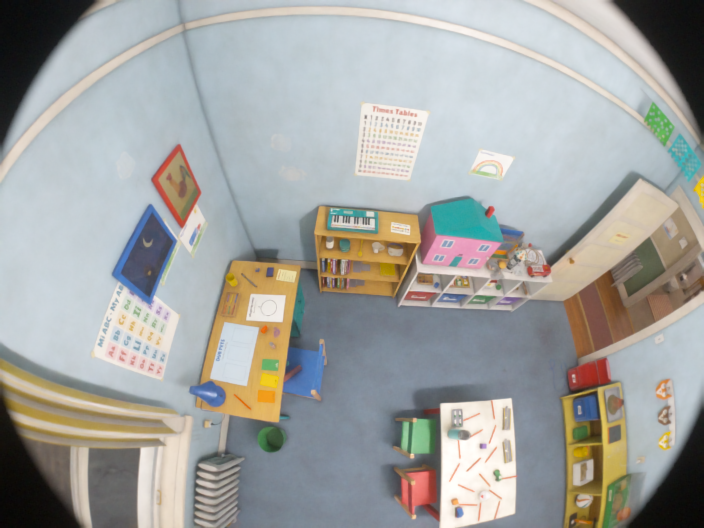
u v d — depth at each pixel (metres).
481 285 2.332
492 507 1.368
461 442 1.652
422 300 2.739
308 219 2.238
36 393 0.355
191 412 1.451
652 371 1.425
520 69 1.024
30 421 0.276
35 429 0.314
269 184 1.898
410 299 2.727
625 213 1.492
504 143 1.456
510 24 0.826
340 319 2.655
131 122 0.790
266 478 1.817
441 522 1.328
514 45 0.906
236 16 0.861
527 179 1.675
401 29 0.958
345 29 0.975
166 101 0.975
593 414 1.840
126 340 0.916
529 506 1.681
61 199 0.532
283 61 1.118
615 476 1.277
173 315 1.309
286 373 1.945
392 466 1.956
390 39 1.009
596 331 2.738
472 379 2.404
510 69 1.040
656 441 1.074
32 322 0.429
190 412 1.438
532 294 2.442
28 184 0.374
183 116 1.150
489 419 1.743
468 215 1.751
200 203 1.519
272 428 2.042
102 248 0.767
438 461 1.985
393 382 2.361
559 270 2.311
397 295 2.827
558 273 2.357
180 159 1.199
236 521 1.560
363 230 1.929
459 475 1.519
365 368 2.415
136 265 0.969
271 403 1.557
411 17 0.887
